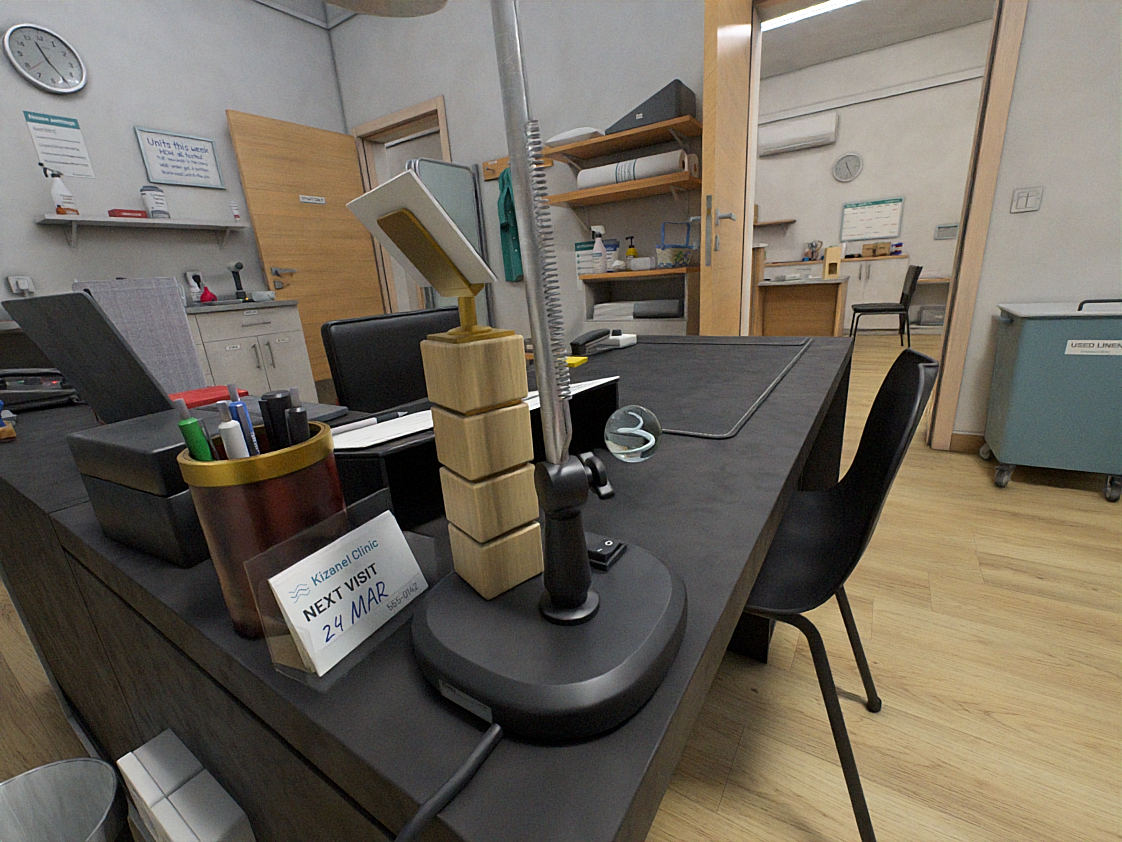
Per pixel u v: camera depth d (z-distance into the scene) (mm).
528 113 202
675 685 245
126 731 721
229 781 386
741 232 2469
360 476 390
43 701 1211
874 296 5671
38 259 2609
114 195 2834
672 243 2783
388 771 212
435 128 5532
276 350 3159
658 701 237
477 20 3056
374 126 3763
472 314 256
